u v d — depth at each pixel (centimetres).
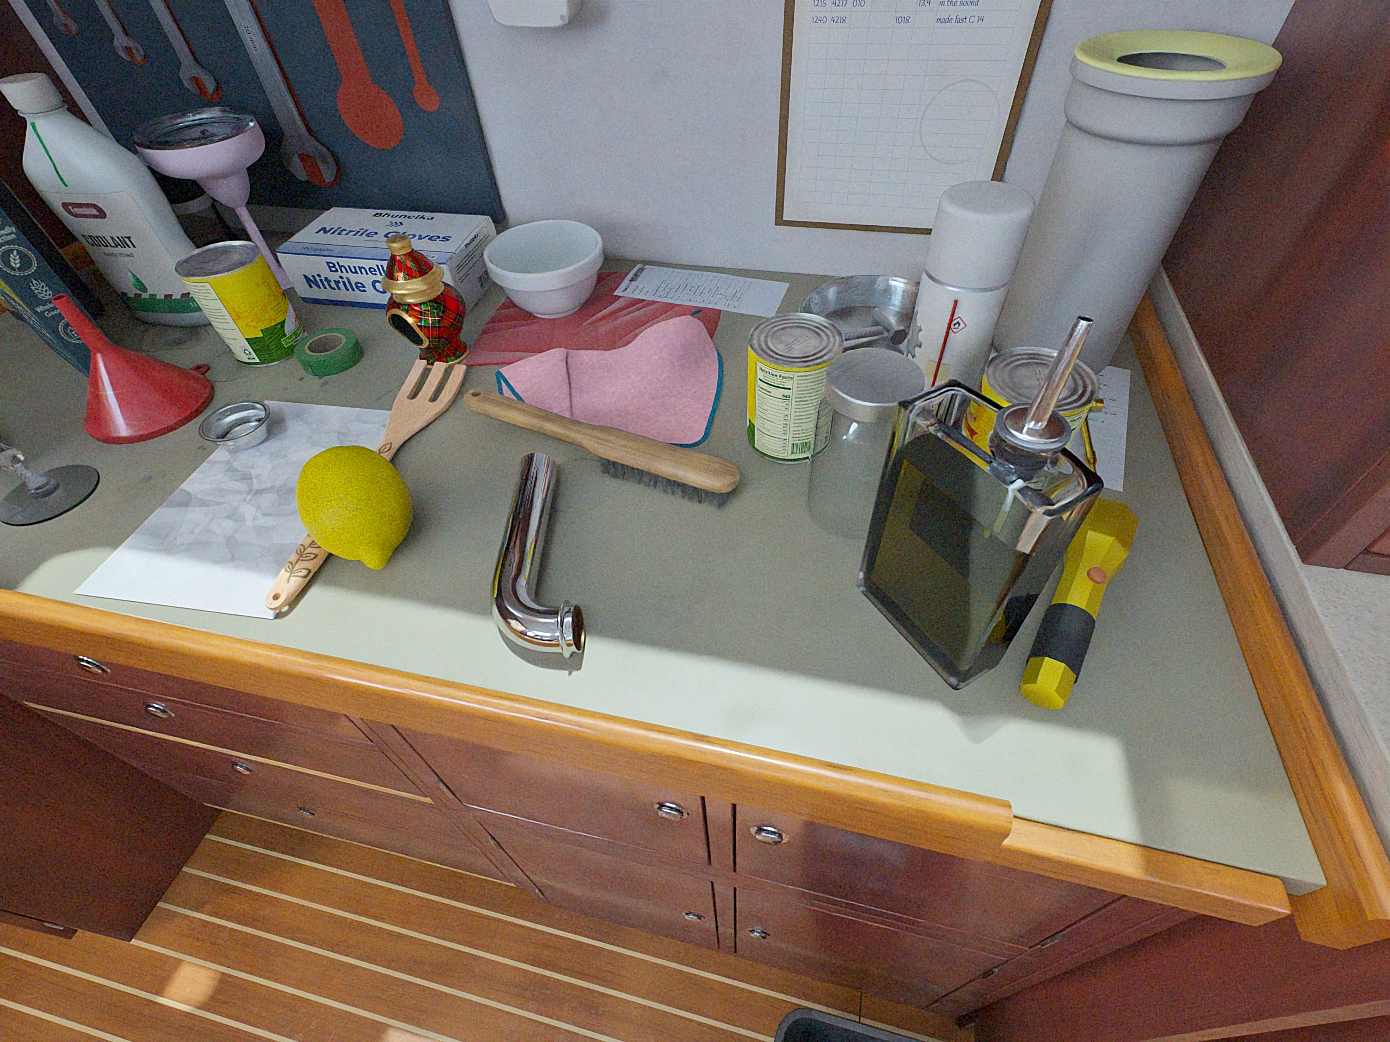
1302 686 38.9
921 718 41.0
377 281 74.3
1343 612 40.4
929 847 38.8
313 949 108.2
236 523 54.6
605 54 67.5
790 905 72.3
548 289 68.4
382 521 48.1
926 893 57.7
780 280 78.4
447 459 59.1
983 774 38.5
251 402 62.3
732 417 61.5
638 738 38.3
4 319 78.9
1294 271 47.8
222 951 108.6
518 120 74.4
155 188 67.7
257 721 67.7
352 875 115.3
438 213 79.4
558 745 41.0
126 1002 104.7
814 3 60.1
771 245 78.0
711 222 77.7
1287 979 39.0
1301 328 46.1
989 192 45.5
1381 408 38.4
